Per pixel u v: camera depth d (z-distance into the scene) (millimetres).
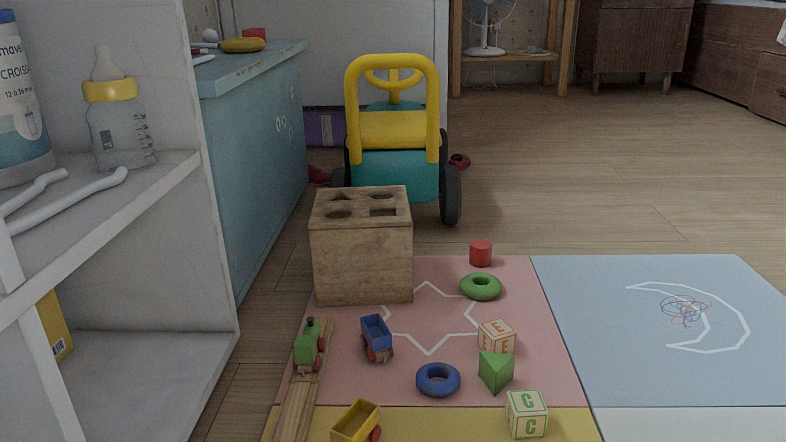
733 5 2097
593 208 1209
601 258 973
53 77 600
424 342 758
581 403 638
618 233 1086
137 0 562
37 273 358
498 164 1519
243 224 838
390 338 704
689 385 660
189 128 619
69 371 668
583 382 672
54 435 384
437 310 832
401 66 904
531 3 2571
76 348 712
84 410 604
